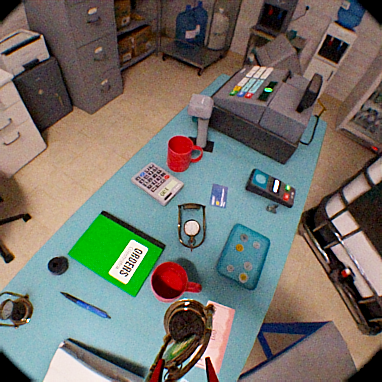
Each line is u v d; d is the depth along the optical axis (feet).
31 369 1.305
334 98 9.015
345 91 8.560
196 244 2.024
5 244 4.434
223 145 2.761
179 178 2.402
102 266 1.772
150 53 8.883
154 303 1.714
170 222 2.109
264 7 6.984
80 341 1.490
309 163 2.789
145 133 6.744
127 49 7.797
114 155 6.137
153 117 7.181
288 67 5.610
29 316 1.509
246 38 9.210
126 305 1.678
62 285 1.685
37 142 5.505
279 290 4.694
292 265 5.043
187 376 1.459
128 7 6.749
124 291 1.732
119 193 2.210
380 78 5.883
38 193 5.211
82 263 1.761
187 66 9.213
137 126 6.866
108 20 5.427
